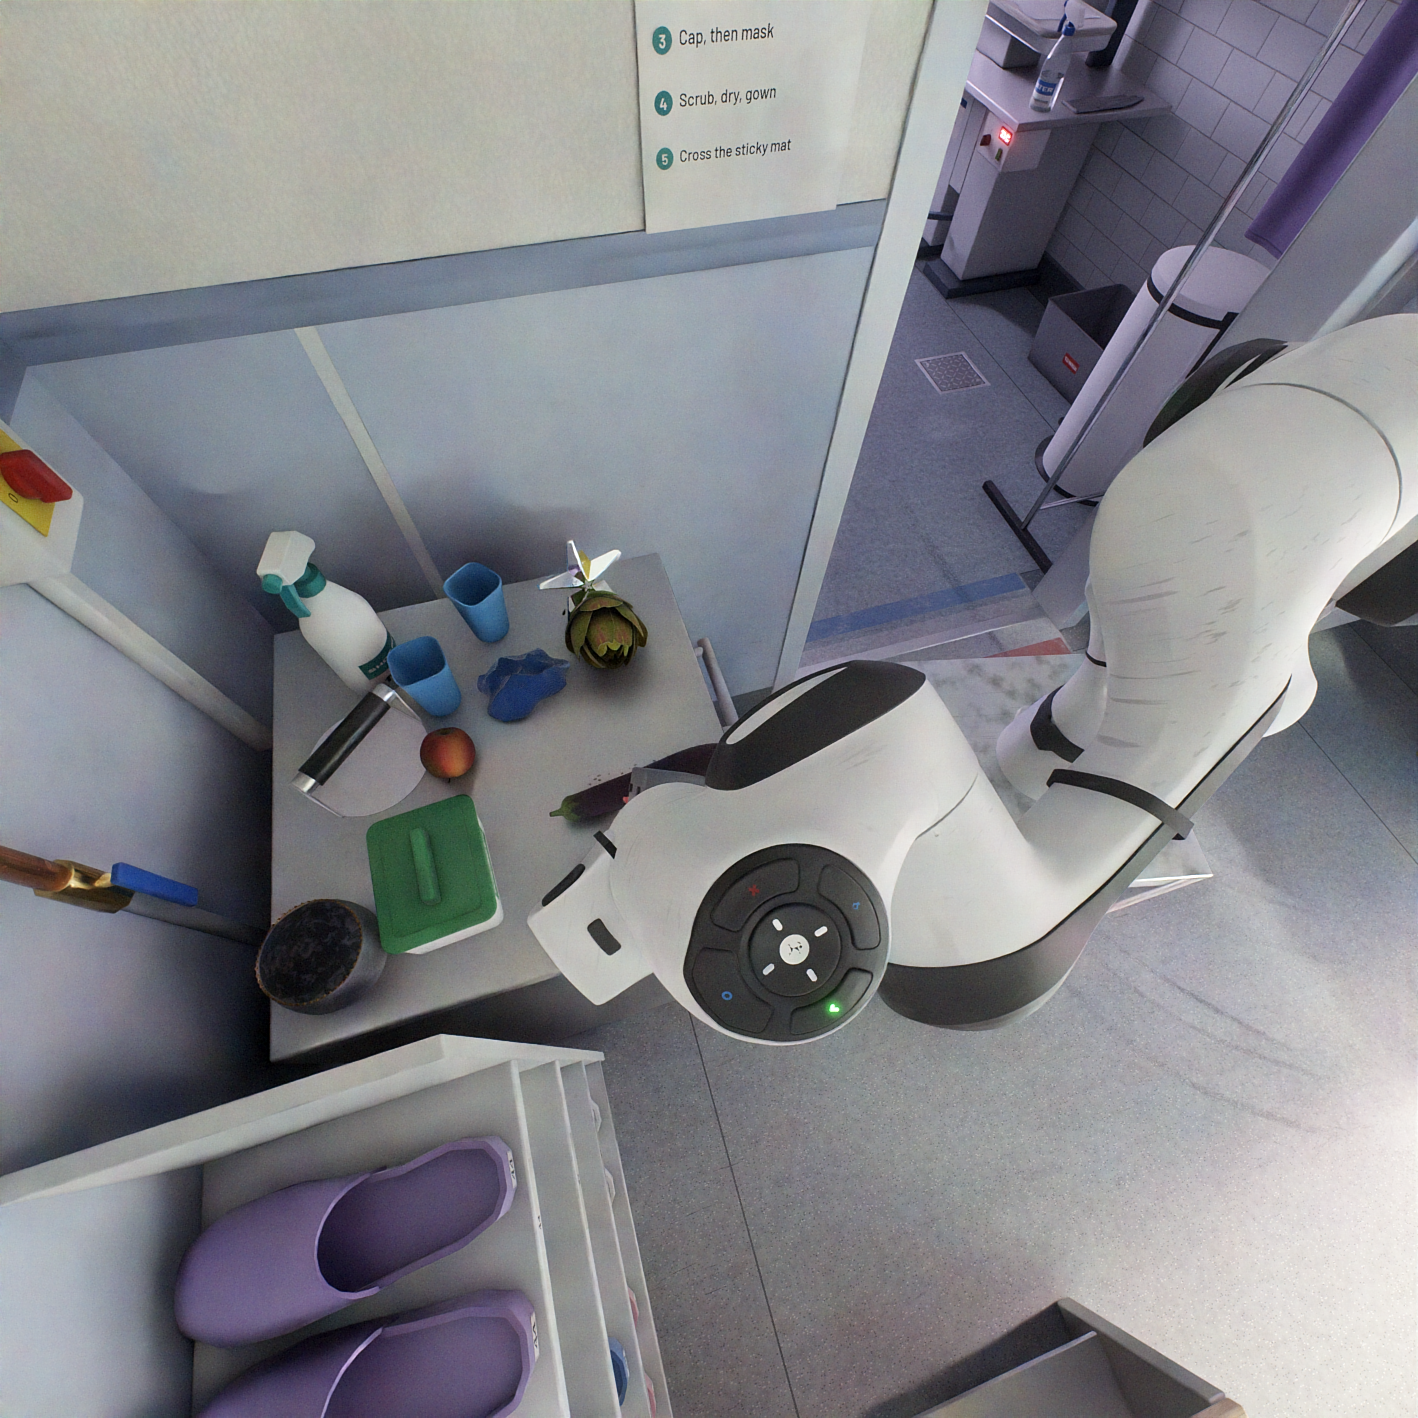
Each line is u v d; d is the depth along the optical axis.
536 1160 0.848
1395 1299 1.285
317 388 0.774
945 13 0.644
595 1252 1.007
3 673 0.553
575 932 0.337
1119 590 0.328
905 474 2.390
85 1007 0.549
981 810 0.270
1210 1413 0.882
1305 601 0.285
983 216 2.716
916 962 0.277
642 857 0.266
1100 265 2.727
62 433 0.699
